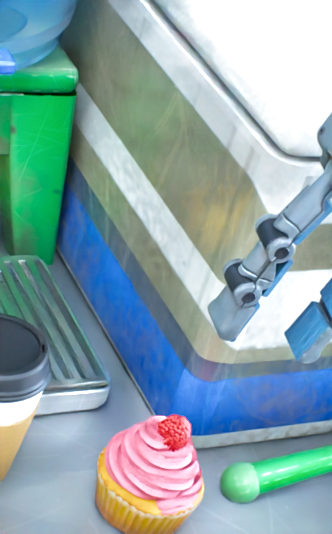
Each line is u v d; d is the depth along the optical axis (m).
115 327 0.903
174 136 0.819
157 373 0.852
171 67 0.819
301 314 0.731
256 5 0.812
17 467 0.795
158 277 0.846
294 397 0.853
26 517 0.763
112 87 0.893
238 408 0.836
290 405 0.857
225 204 0.769
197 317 0.804
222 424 0.840
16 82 0.873
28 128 0.899
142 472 0.753
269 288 0.682
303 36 0.792
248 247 0.756
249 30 0.777
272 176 0.729
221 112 0.768
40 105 0.892
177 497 0.756
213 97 0.776
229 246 0.767
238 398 0.829
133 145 0.869
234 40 0.764
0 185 0.952
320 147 0.719
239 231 0.757
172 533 0.782
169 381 0.838
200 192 0.794
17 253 0.958
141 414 0.865
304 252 0.768
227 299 0.691
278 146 0.722
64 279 0.966
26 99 0.885
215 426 0.838
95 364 0.868
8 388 0.696
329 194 0.658
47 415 0.840
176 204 0.821
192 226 0.804
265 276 0.677
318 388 0.857
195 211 0.800
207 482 0.829
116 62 0.886
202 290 0.797
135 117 0.865
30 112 0.892
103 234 0.914
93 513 0.780
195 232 0.801
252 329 0.793
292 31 0.794
